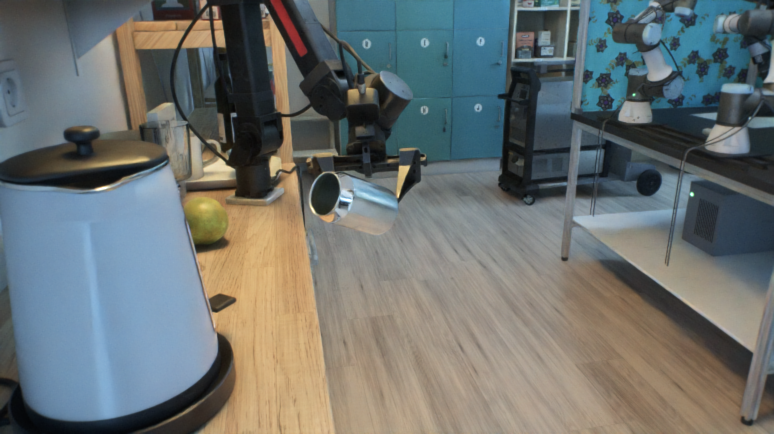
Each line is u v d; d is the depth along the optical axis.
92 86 1.174
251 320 0.638
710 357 2.132
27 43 0.881
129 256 0.419
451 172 4.534
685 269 2.315
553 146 3.724
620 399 1.909
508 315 2.440
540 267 2.888
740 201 2.361
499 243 3.189
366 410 1.871
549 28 4.568
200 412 0.471
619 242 2.588
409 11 4.019
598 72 2.702
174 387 0.460
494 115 4.396
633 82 2.302
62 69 1.017
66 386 0.426
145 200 0.426
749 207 2.379
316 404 0.501
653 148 2.125
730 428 1.773
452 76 4.232
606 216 2.912
